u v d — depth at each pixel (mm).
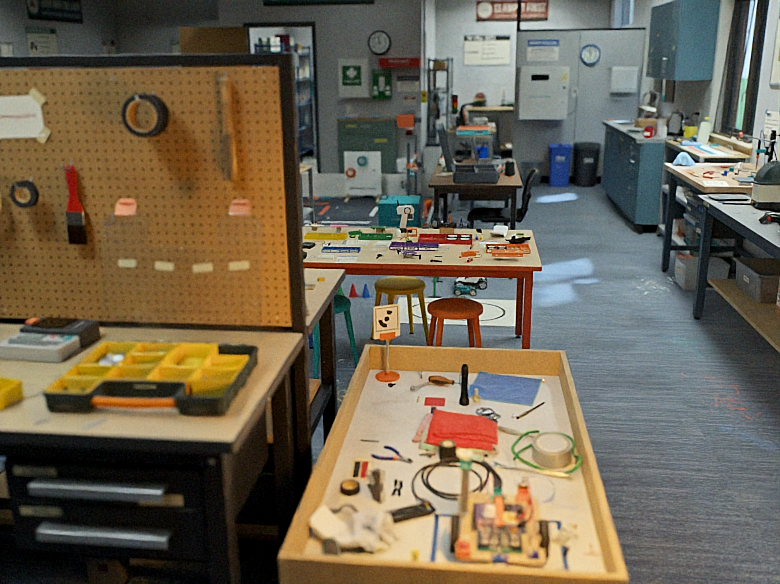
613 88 10027
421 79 10364
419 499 2017
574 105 10218
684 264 6346
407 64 10045
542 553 1728
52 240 2207
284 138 2043
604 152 9336
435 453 2286
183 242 2162
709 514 2880
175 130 2072
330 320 2820
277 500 2274
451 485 2114
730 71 6666
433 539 1877
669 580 2520
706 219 4821
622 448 3373
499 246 4141
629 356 4409
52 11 11632
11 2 10636
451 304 4144
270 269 2155
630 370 4212
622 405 3789
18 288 2264
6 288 2268
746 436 3467
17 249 2228
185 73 2024
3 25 10471
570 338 4702
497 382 2775
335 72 10454
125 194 2141
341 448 2322
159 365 1823
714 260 6460
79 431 1617
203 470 1643
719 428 3544
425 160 11480
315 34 10329
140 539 1676
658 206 7344
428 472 2166
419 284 4511
